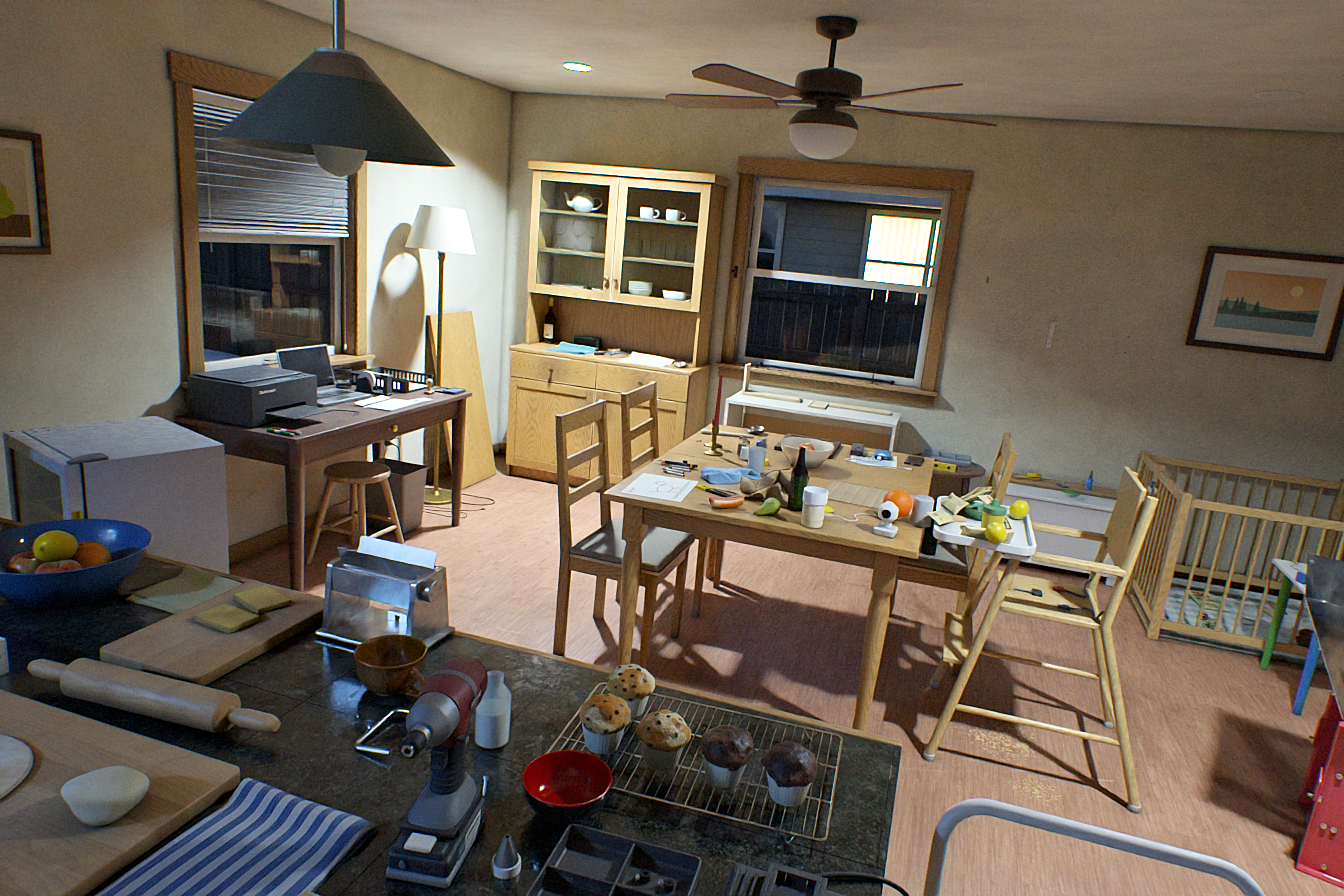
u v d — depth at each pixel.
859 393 5.337
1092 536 3.051
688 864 1.036
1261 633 4.219
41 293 2.966
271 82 3.733
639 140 5.448
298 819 1.049
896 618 4.066
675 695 1.435
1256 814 2.818
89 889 0.925
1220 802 2.864
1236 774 3.037
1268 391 4.675
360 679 1.337
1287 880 2.517
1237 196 4.536
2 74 2.740
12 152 2.799
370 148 0.873
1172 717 3.390
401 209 4.749
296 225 4.067
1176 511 3.995
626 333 5.715
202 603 1.550
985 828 2.620
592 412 3.459
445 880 0.976
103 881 0.941
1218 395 4.752
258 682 1.357
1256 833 2.720
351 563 1.509
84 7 2.949
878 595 2.845
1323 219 4.442
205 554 2.843
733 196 5.340
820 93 3.101
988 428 5.159
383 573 1.501
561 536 3.302
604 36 3.730
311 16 3.891
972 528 2.793
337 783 1.139
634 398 3.848
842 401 5.393
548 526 4.850
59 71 2.905
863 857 1.094
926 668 3.601
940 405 5.217
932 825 2.611
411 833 1.008
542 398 5.514
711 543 4.278
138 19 3.139
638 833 1.099
